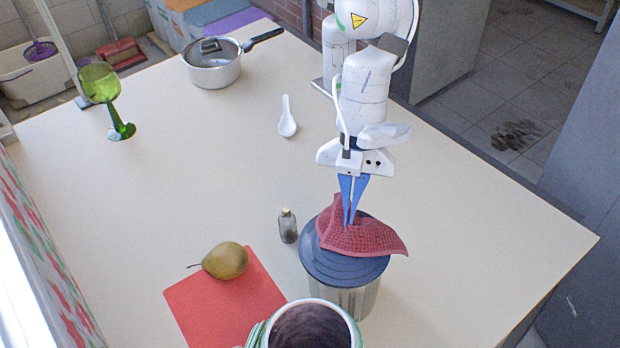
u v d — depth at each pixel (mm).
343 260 784
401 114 1315
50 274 730
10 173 1026
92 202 1136
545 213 1068
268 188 1147
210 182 1167
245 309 930
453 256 1001
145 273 998
